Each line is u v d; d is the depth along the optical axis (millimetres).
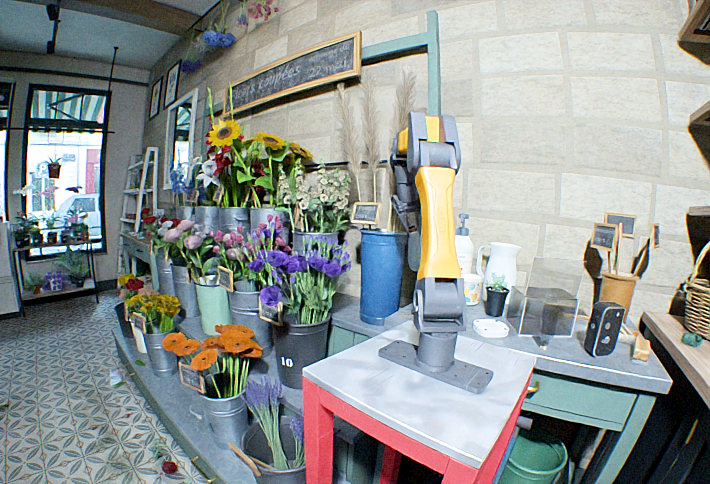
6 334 1645
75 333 1986
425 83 1126
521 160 949
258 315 1190
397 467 751
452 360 466
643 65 606
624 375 436
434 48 1011
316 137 1514
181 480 938
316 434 473
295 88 1449
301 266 1119
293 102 1583
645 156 672
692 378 344
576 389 522
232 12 1922
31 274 2215
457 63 1027
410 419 352
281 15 1586
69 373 1445
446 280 506
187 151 2414
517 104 922
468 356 521
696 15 351
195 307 1609
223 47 2006
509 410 353
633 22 583
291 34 1547
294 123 1596
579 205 845
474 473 275
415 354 496
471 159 1065
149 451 1048
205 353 814
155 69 3060
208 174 1572
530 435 797
